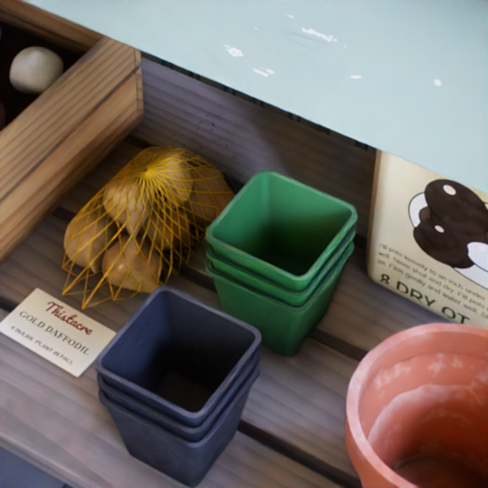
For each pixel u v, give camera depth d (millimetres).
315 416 1106
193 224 1197
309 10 548
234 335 1022
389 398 1015
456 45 519
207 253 1085
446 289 1140
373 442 1015
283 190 1124
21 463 1306
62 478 1081
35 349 1144
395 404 1023
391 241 1145
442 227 1092
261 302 1093
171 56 611
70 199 1268
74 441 1086
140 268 1163
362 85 559
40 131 1178
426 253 1126
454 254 1104
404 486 905
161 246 1193
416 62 535
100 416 1102
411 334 992
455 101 537
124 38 621
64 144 1224
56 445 1083
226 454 1080
